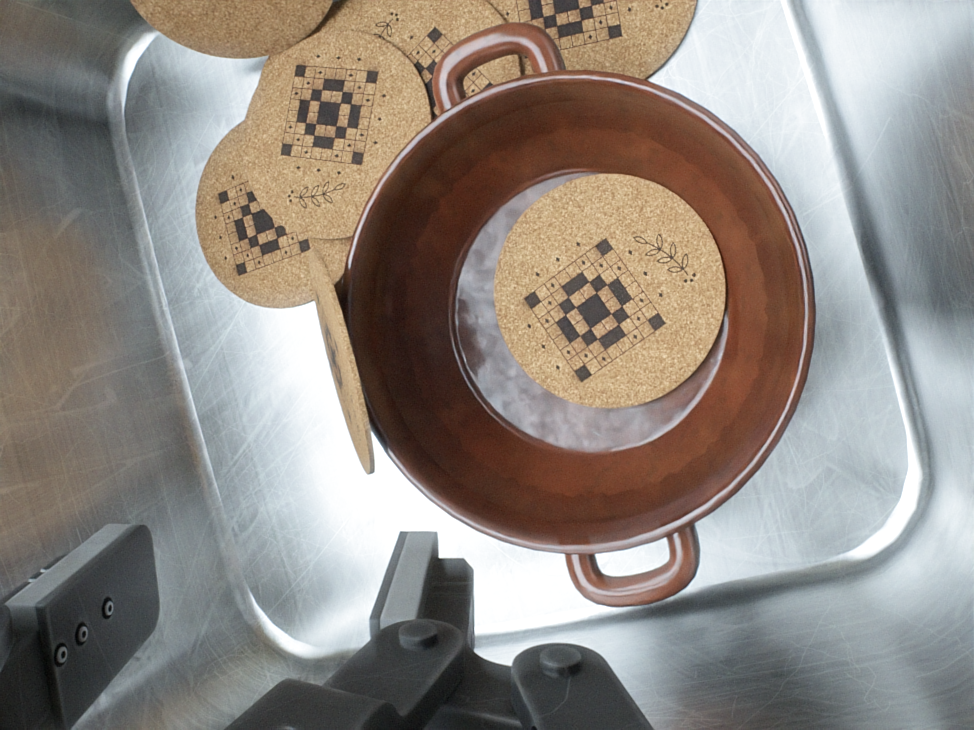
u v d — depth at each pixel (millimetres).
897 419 321
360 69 367
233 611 414
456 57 306
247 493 416
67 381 357
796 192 326
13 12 353
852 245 321
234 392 413
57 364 354
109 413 375
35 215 362
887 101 246
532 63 302
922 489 317
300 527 408
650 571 305
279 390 405
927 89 209
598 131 322
